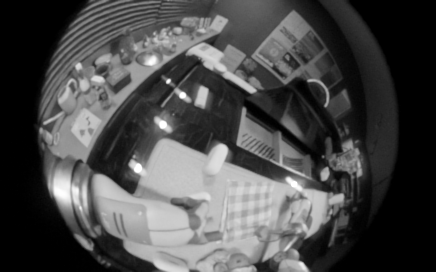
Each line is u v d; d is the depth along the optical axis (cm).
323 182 60.4
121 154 14.3
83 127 26.1
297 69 181.4
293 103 38.1
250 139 51.5
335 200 38.9
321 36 100.0
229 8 123.7
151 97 26.3
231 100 42.9
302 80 27.0
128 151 15.2
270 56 182.0
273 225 20.0
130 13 29.3
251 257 13.4
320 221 30.6
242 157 25.9
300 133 54.7
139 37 60.5
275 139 57.7
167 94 31.3
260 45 172.8
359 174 189.4
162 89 29.0
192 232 5.6
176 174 17.7
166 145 19.1
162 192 15.1
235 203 18.9
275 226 20.2
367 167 156.1
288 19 106.9
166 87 29.9
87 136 26.6
